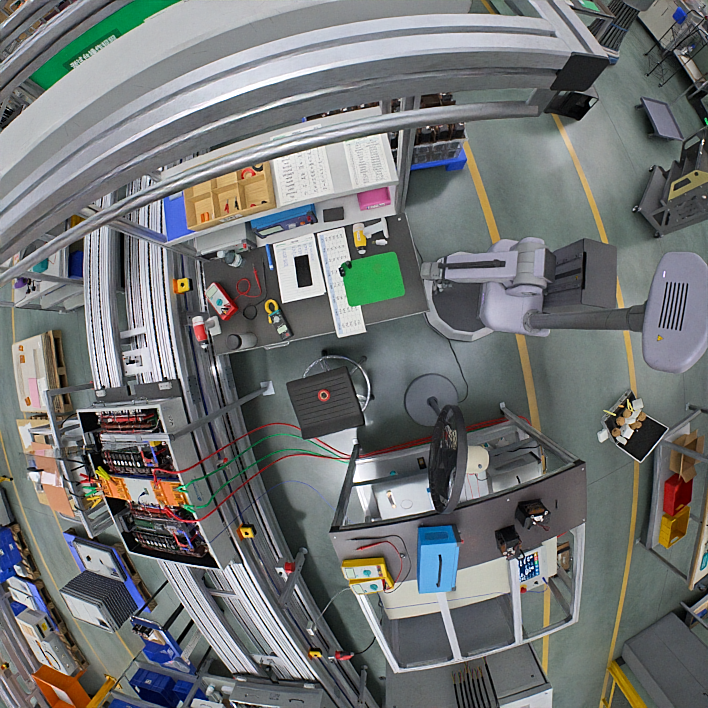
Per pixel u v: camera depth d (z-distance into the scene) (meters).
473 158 2.256
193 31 0.152
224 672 1.537
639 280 2.144
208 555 1.126
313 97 0.156
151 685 1.060
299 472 1.965
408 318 2.107
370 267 1.383
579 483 1.006
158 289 1.407
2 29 0.191
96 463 1.100
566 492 1.002
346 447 1.994
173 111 0.130
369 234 1.364
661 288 0.399
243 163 0.218
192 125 0.142
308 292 1.367
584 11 1.644
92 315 1.388
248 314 1.360
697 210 1.579
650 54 2.431
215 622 1.118
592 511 1.894
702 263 0.338
